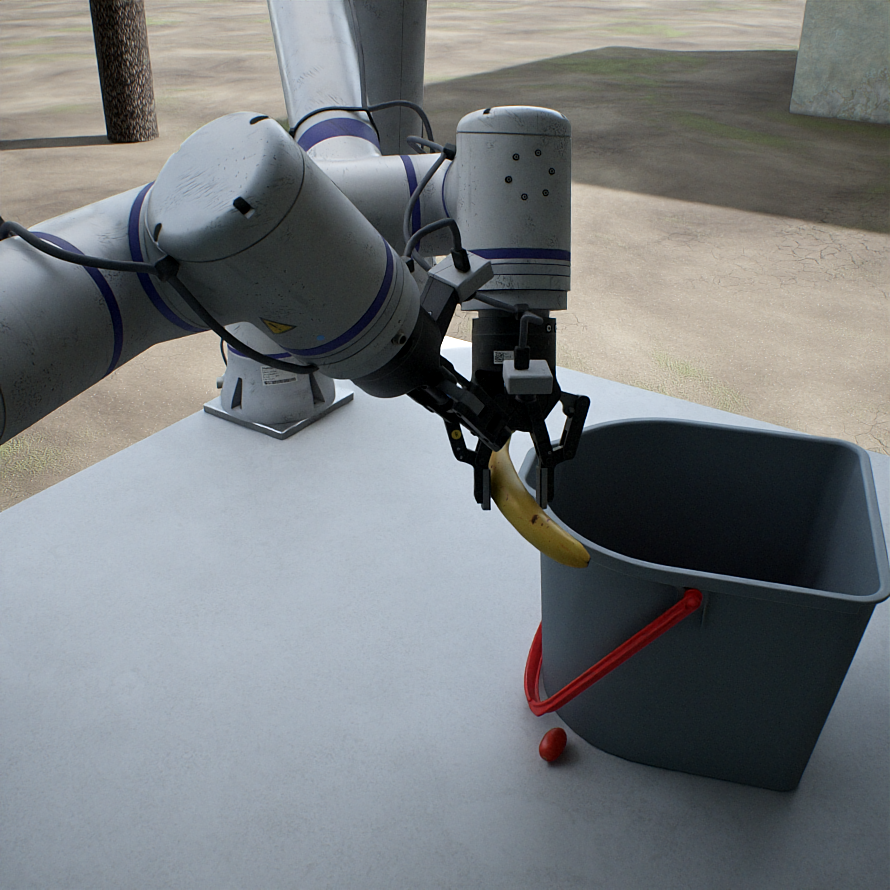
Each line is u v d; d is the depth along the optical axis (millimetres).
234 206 520
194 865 885
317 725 1041
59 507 1422
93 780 972
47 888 861
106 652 1143
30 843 904
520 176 792
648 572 853
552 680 1041
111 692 1084
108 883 867
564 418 1666
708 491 1118
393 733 1031
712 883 866
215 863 887
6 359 489
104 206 599
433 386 702
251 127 540
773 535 1119
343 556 1314
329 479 1491
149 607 1218
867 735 1022
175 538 1352
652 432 1099
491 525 1379
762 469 1087
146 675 1109
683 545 1158
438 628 1182
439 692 1086
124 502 1434
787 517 1104
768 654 871
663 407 1701
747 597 846
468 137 808
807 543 1111
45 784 967
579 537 892
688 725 943
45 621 1192
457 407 692
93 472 1510
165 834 915
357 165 896
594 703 982
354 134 927
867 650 1141
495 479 876
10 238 552
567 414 864
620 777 977
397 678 1106
